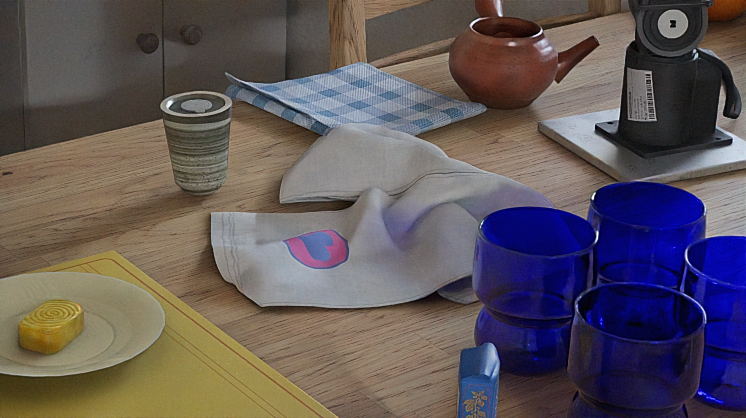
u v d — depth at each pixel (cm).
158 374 121.1
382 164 148.3
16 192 148.9
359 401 119.6
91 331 125.0
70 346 122.9
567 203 151.3
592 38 170.9
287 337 127.5
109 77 297.7
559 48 188.5
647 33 154.8
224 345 125.2
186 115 144.5
